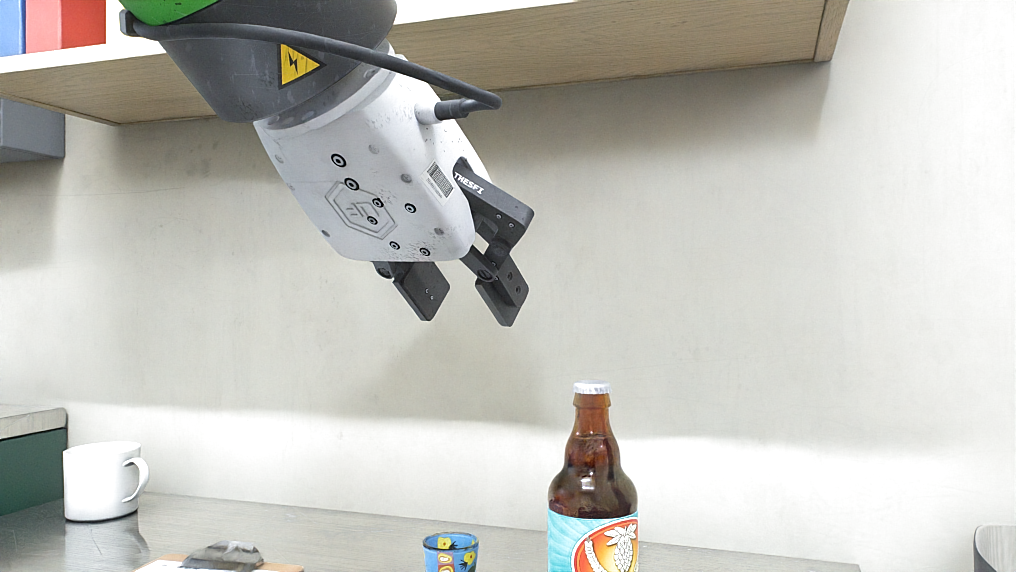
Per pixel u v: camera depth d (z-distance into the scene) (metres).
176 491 1.044
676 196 0.832
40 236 1.128
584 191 0.865
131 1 0.302
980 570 0.656
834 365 0.780
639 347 0.843
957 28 0.748
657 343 0.837
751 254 0.807
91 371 1.094
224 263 1.023
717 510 0.815
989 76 0.739
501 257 0.413
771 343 0.799
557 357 0.873
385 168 0.362
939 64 0.752
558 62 0.789
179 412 1.044
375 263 0.461
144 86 0.880
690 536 0.824
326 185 0.390
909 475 0.757
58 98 0.935
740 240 0.810
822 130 0.786
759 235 0.804
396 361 0.939
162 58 0.776
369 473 0.949
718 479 0.815
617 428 0.850
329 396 0.969
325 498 0.969
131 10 0.310
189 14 0.301
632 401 0.845
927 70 0.756
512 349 0.891
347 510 0.959
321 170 0.381
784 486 0.794
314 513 0.945
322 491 0.971
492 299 0.437
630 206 0.848
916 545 0.754
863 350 0.771
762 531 0.800
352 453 0.957
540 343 0.880
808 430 0.787
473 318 0.907
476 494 0.903
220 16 0.298
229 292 1.020
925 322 0.754
